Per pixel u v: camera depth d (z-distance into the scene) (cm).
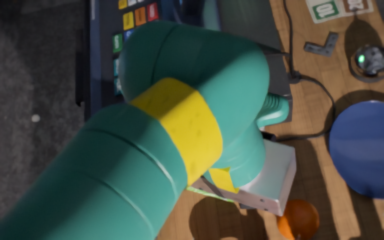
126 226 19.6
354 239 77.5
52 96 218.7
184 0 72.3
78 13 237.7
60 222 18.3
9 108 221.3
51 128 211.0
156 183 21.3
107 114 22.9
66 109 213.7
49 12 242.6
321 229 79.3
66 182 19.6
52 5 244.3
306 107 89.5
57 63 226.6
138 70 27.3
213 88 24.0
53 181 19.8
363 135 84.3
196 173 24.4
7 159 209.1
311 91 90.7
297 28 97.6
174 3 86.7
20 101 221.6
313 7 98.8
